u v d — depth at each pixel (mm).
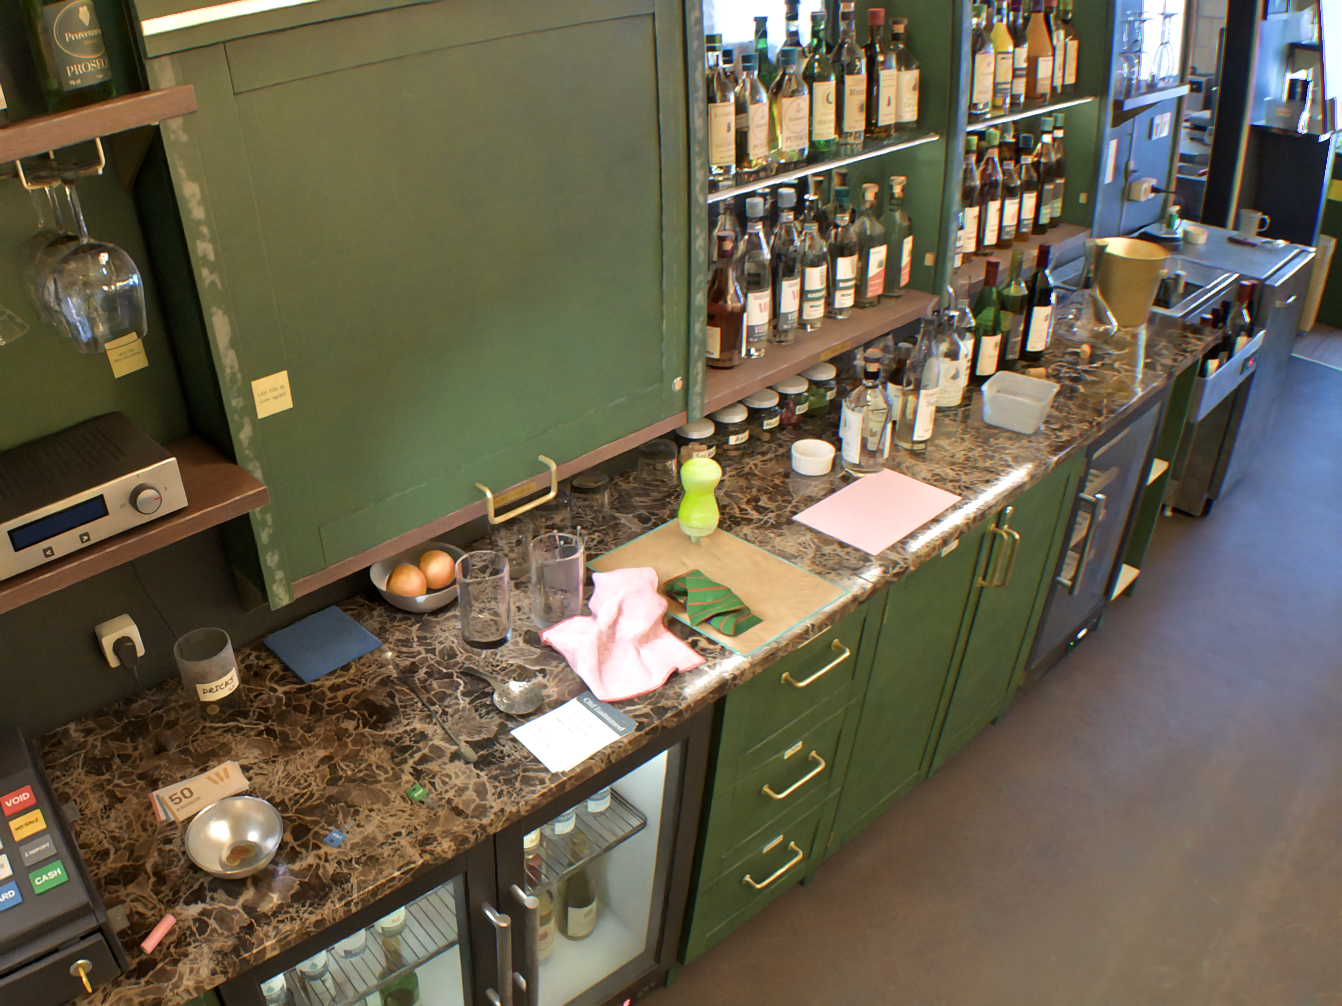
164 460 1173
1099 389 1814
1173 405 2123
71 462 1234
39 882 1109
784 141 1617
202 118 1089
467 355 1411
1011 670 2042
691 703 1327
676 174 1433
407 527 1498
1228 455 2457
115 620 1550
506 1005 1411
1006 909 1768
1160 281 2115
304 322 1270
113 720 1584
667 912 1657
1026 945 1683
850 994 1728
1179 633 2256
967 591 1706
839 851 2028
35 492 1173
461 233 1315
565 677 1435
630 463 1943
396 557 1737
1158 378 1798
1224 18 4148
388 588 1650
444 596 1599
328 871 1213
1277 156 3051
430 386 1405
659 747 1387
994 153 1955
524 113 1273
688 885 1681
